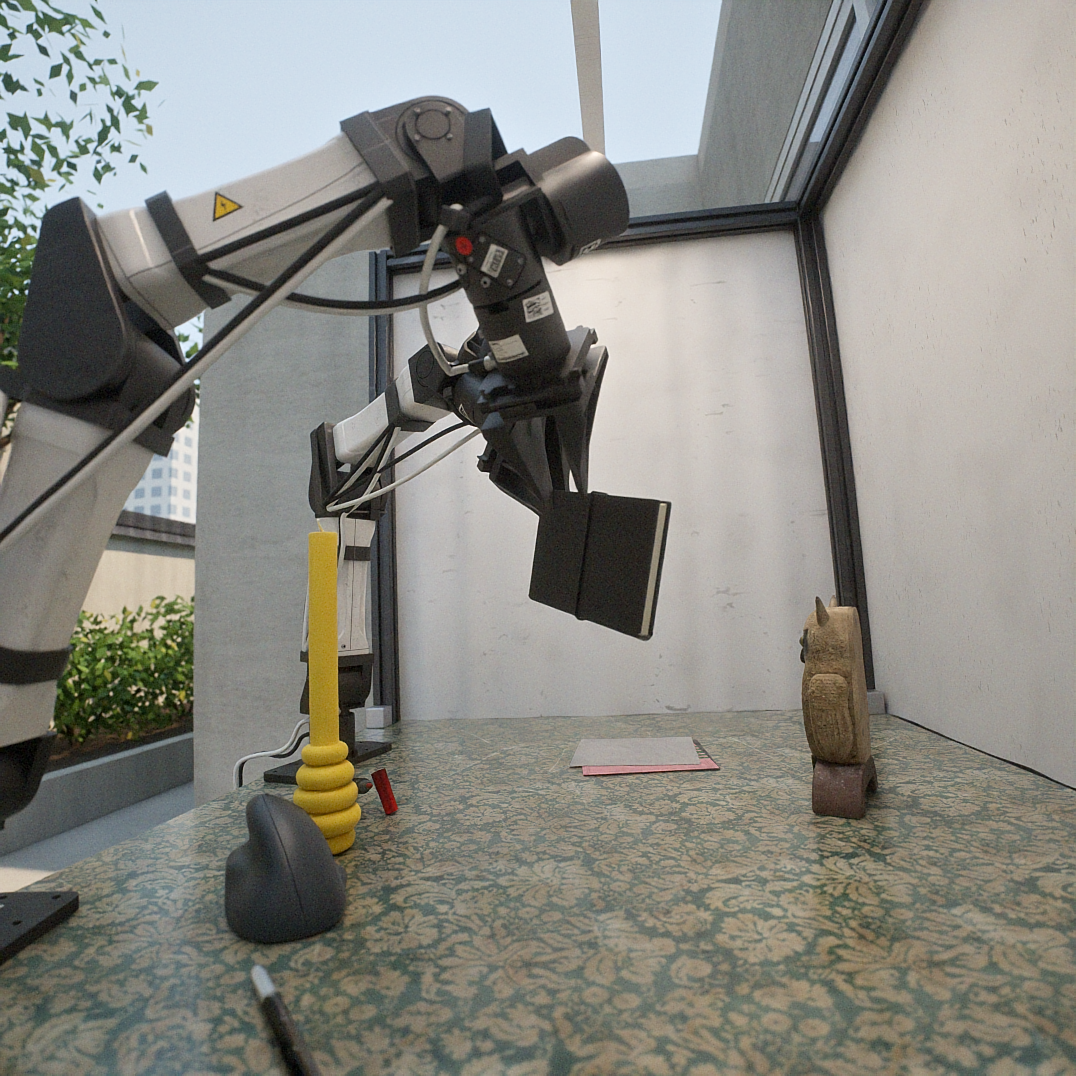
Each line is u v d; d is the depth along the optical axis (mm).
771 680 1089
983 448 686
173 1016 292
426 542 1206
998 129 596
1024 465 610
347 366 2980
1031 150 557
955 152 682
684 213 1166
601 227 398
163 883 454
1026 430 602
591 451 1183
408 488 1230
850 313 1035
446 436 1231
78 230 332
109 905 416
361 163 366
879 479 975
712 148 2494
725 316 1180
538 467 476
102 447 326
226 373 3071
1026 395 597
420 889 438
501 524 1194
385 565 1168
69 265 329
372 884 449
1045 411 573
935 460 793
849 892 396
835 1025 268
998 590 674
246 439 3011
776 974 312
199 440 3048
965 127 652
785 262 1175
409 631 1195
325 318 3028
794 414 1142
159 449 386
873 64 786
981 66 608
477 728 1056
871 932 344
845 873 424
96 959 344
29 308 324
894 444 915
